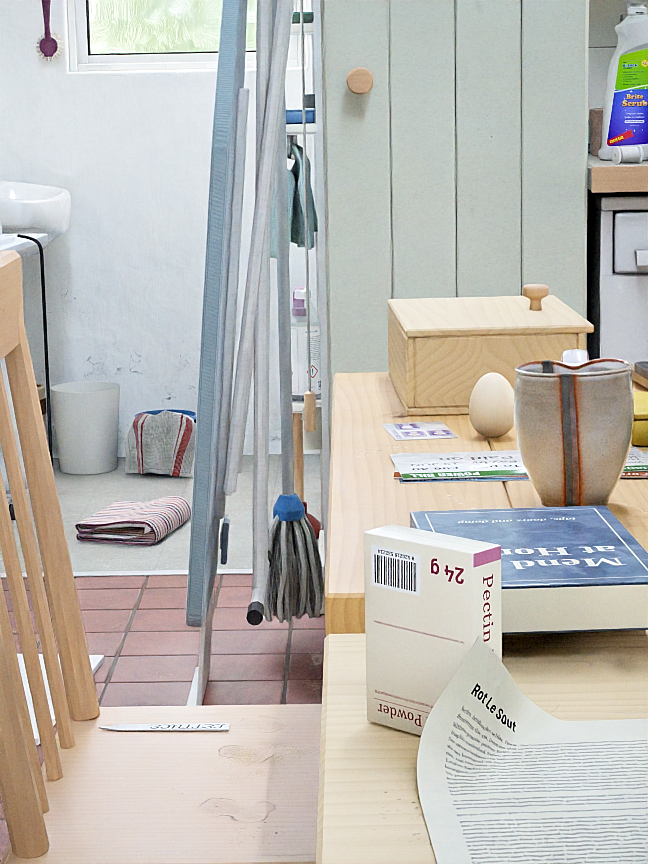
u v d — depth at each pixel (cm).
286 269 356.9
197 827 162.9
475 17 306.8
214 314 311.7
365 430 179.9
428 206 312.3
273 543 367.0
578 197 311.7
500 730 101.9
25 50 527.6
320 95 368.8
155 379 543.5
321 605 370.9
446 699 99.5
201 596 320.2
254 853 157.4
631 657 117.0
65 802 169.0
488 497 151.5
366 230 313.2
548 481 145.1
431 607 101.7
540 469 145.0
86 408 519.7
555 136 310.0
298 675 349.7
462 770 98.1
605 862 86.9
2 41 527.3
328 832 91.5
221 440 330.7
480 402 173.0
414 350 185.4
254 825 163.1
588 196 329.1
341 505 149.8
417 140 310.4
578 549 122.8
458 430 178.9
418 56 308.1
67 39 528.1
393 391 200.7
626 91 319.9
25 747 156.3
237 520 468.6
